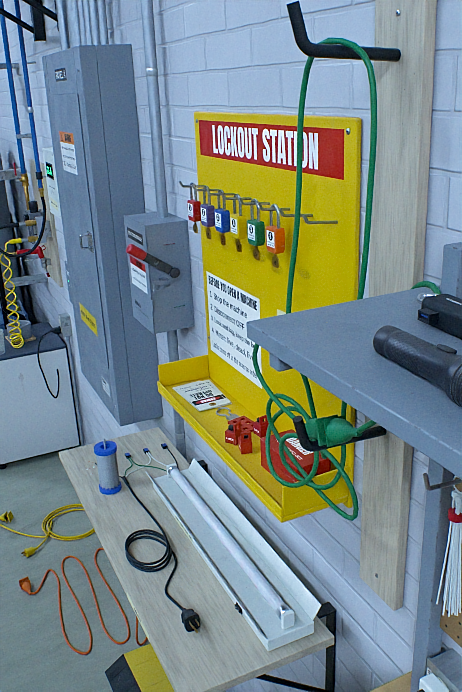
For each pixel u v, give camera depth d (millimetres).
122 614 2538
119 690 2140
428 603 993
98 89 1823
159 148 1681
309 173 1126
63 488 3370
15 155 4028
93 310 2178
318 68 1065
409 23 834
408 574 1107
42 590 2677
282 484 1141
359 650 1309
